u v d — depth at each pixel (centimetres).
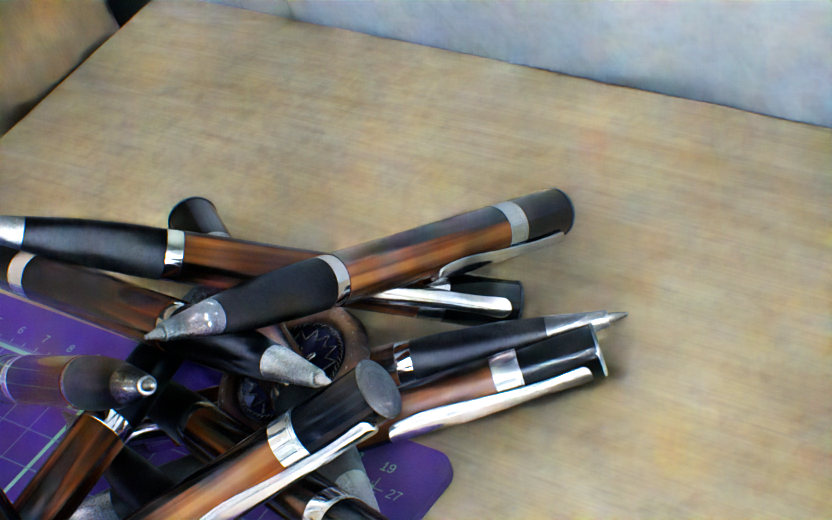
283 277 43.2
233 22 63.0
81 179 59.0
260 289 42.6
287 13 66.1
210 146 58.3
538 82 55.9
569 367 45.5
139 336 45.1
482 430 46.5
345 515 39.3
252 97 59.5
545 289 49.5
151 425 47.8
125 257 45.5
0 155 61.3
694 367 46.0
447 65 57.8
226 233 49.5
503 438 46.1
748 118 52.0
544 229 49.5
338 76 59.0
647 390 45.9
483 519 44.5
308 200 55.0
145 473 45.4
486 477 45.4
